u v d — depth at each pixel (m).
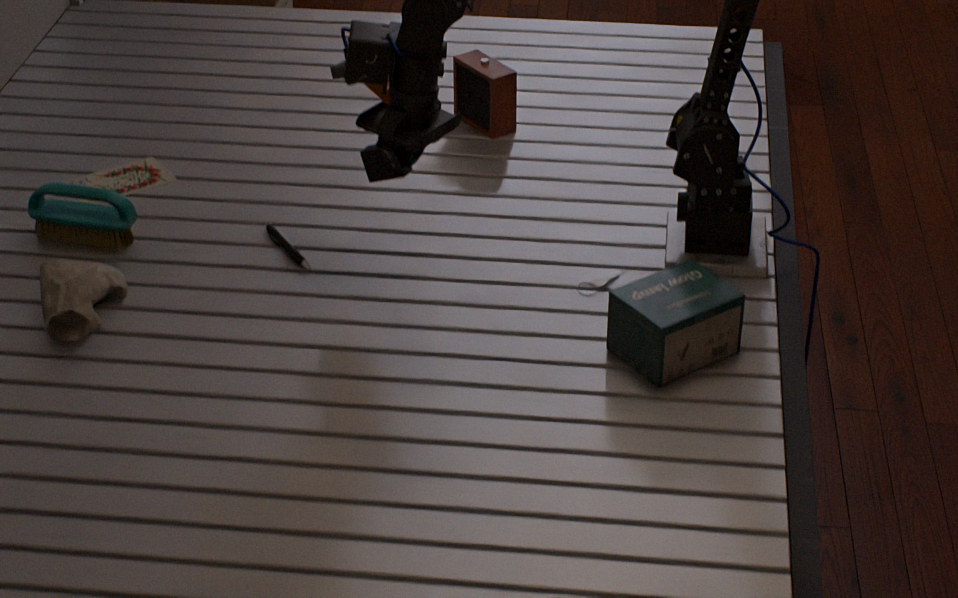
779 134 2.544
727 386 1.994
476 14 4.689
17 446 1.900
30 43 2.784
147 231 2.301
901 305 3.438
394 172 2.170
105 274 2.138
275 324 2.108
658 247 2.268
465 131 2.548
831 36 4.558
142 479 1.850
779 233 2.298
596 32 2.854
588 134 2.539
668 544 1.758
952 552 2.805
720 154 2.128
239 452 1.890
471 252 2.252
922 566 2.776
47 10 2.851
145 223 2.319
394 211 2.354
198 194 2.387
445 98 2.643
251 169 2.449
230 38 2.837
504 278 2.197
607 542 1.761
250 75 2.717
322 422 1.937
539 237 2.285
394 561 1.737
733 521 1.789
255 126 2.569
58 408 1.961
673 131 2.168
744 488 1.835
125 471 1.862
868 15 4.676
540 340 2.076
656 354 1.971
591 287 2.180
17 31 2.725
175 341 2.076
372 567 1.729
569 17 4.670
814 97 4.244
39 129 2.557
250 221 2.324
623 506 1.810
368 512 1.802
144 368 2.028
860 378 3.223
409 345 2.068
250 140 2.525
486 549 1.762
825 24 4.625
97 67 2.743
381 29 2.079
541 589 1.706
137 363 2.046
